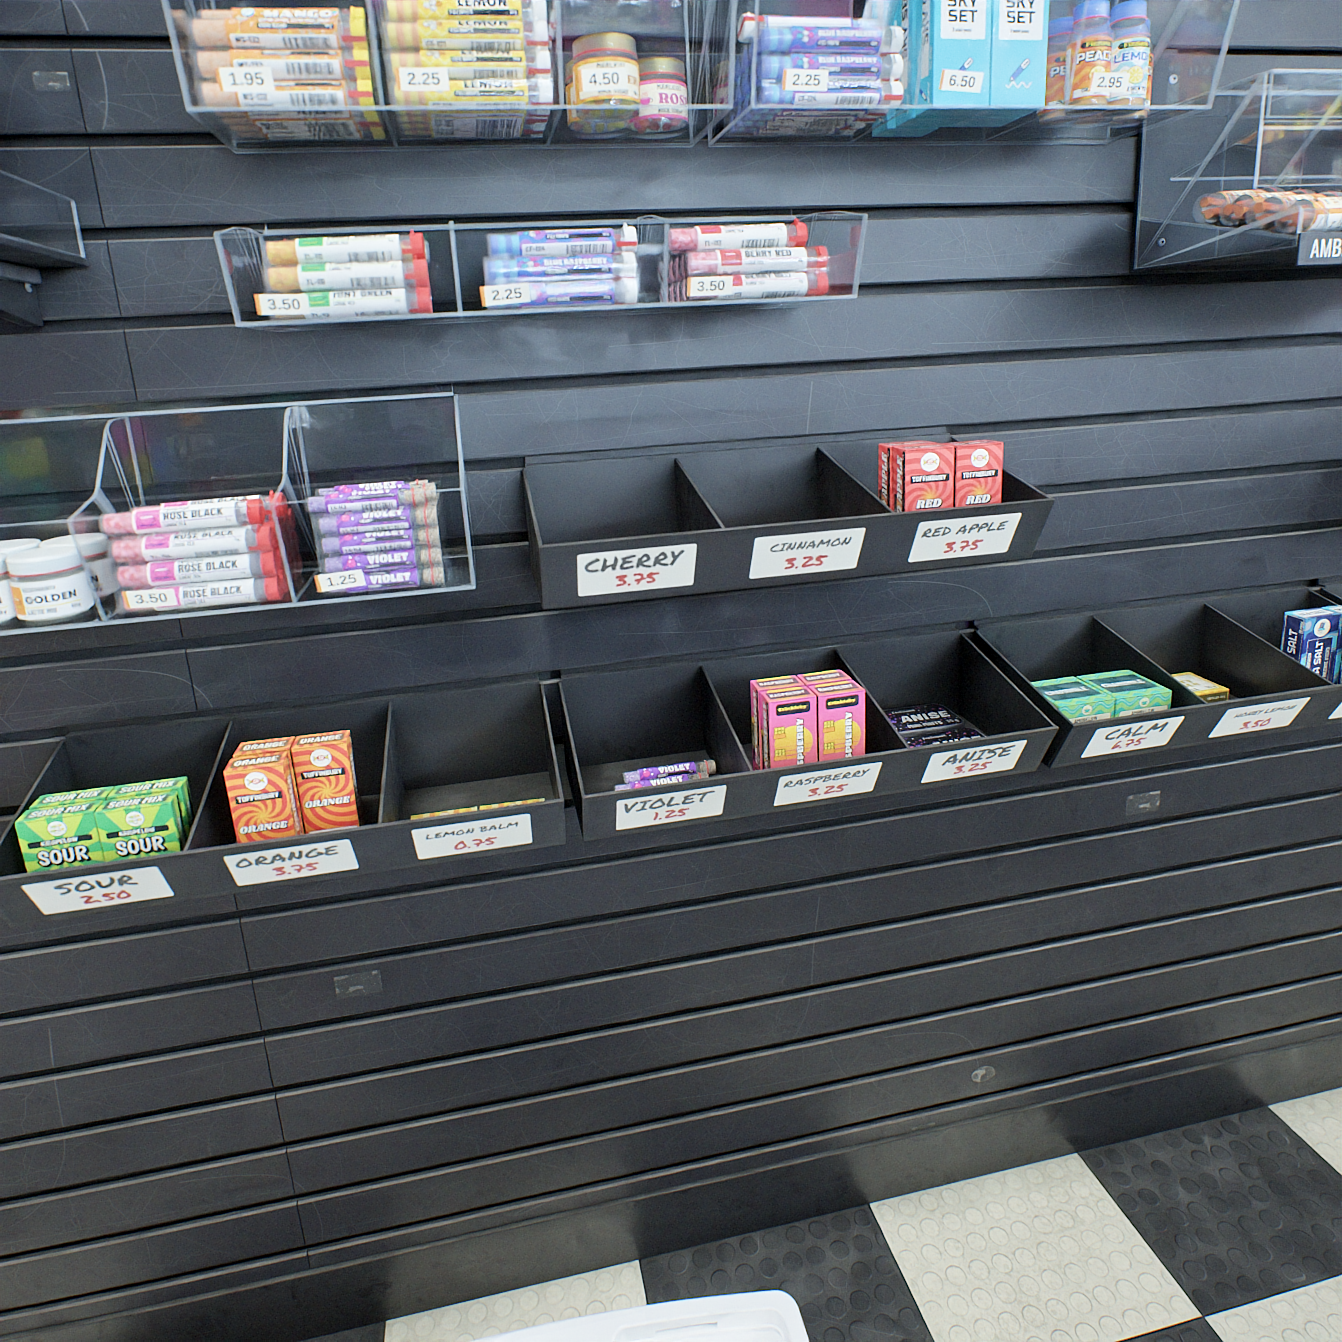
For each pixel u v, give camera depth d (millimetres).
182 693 803
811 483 877
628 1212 1034
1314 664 929
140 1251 921
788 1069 1039
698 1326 733
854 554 740
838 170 817
